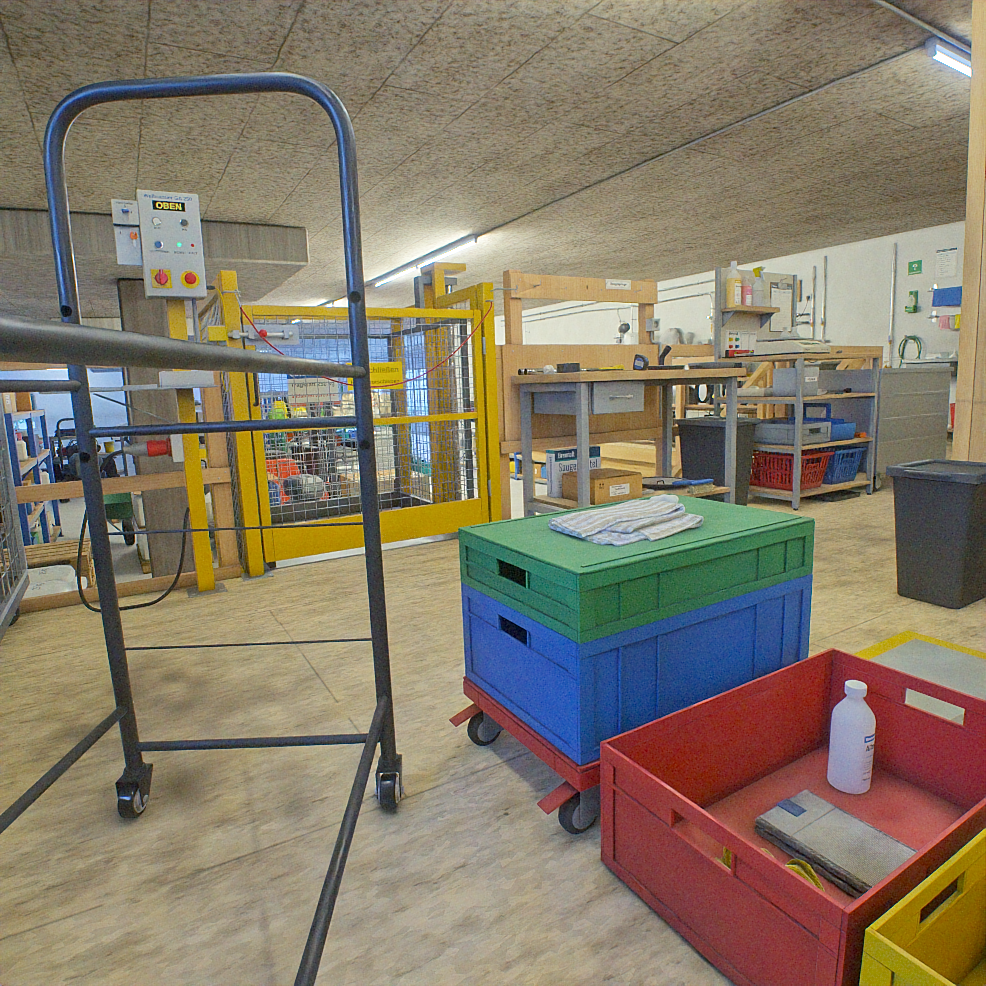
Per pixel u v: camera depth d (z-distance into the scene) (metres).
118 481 2.420
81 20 2.521
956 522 1.957
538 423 3.382
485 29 2.777
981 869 0.734
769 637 1.247
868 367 5.025
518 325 3.270
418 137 4.000
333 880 0.715
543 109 3.650
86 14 2.482
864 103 3.641
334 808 1.175
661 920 0.896
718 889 0.794
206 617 2.219
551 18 2.707
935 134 4.133
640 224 6.513
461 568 1.322
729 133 4.090
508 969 0.829
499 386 3.256
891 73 3.261
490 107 3.598
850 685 1.124
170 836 1.106
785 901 0.705
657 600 1.074
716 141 4.229
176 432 1.072
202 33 2.688
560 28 2.790
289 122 3.675
